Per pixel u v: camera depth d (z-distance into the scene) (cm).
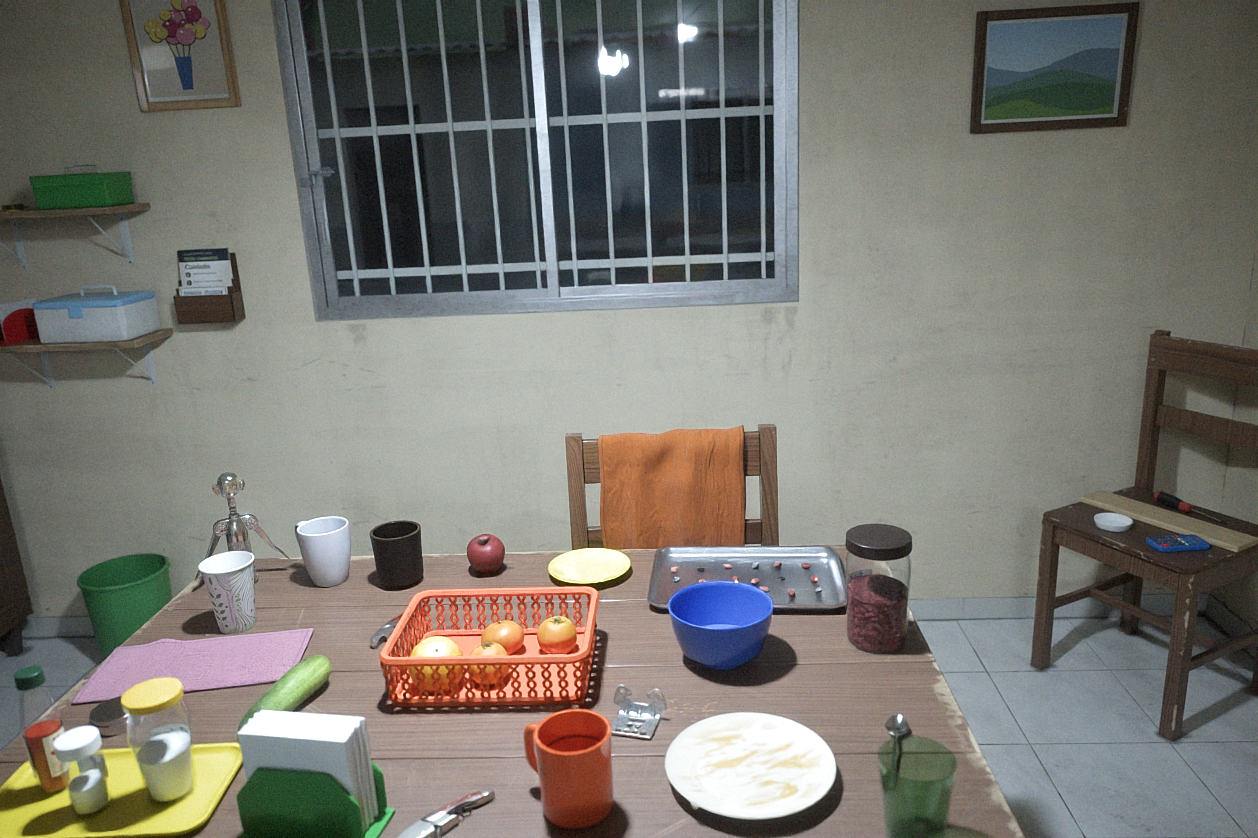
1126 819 203.3
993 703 247.0
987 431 274.4
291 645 139.7
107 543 299.3
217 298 268.3
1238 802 206.6
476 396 279.5
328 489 290.2
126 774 112.0
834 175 256.8
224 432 286.8
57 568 302.7
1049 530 250.0
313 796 97.0
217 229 269.6
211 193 266.9
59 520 297.9
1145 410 259.9
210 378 282.2
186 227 269.9
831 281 264.7
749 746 110.6
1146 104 247.7
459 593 139.1
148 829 102.4
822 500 282.9
